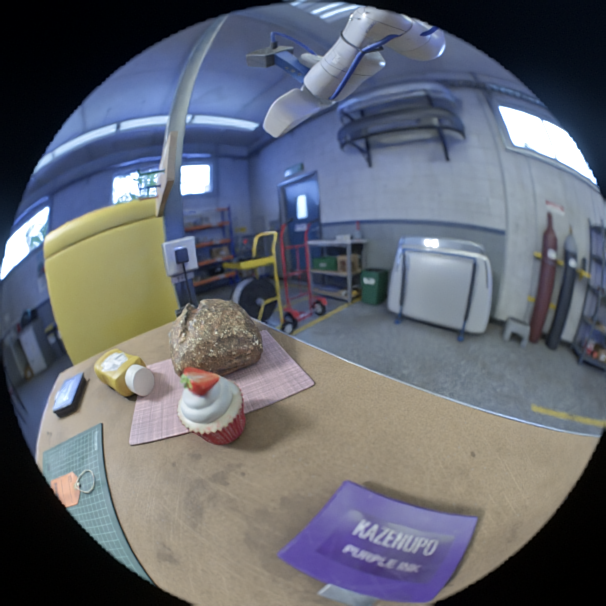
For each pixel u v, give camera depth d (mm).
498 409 733
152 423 149
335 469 124
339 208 2738
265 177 3565
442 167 1501
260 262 1526
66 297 357
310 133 2430
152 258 715
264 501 97
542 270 948
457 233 1737
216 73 803
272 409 191
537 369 843
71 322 394
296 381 230
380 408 181
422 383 1135
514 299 1424
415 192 1892
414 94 870
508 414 661
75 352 415
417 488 92
